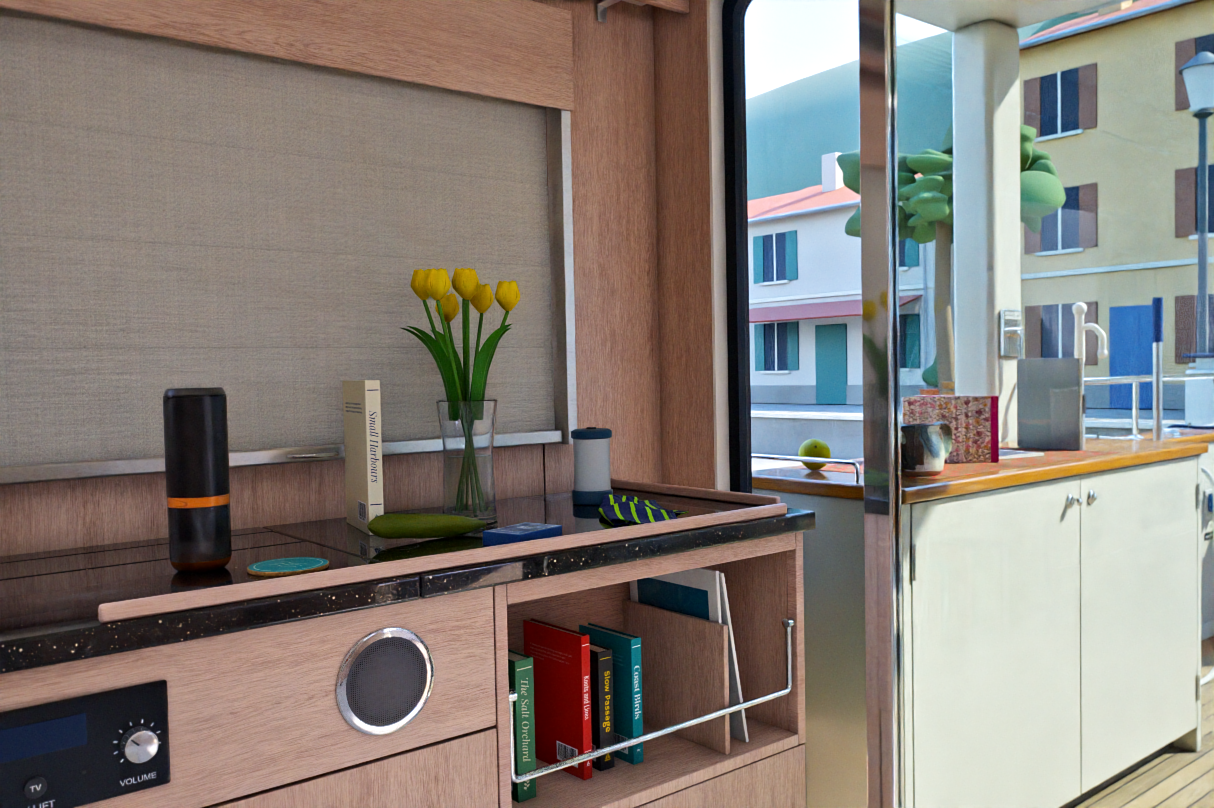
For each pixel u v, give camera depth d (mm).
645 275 2059
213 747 1032
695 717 1484
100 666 964
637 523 1504
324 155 1608
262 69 1544
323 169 1605
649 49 2056
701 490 1781
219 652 1034
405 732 1170
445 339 1495
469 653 1223
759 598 1667
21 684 922
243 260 1526
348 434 1551
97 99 1399
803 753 1620
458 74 1702
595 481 1729
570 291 1874
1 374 1326
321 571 1098
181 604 998
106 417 1407
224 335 1510
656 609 1641
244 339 1529
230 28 1463
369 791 1142
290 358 1572
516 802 1378
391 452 1664
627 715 1505
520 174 1845
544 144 1878
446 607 1202
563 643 1470
